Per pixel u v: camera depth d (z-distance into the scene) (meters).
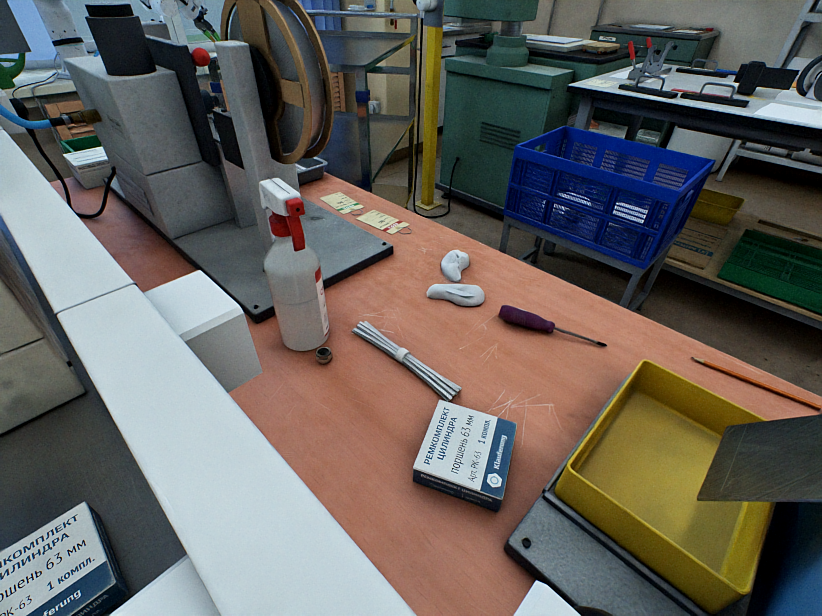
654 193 1.313
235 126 0.587
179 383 0.219
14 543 0.394
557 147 1.826
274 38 0.517
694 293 2.025
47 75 2.086
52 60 2.229
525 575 0.379
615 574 0.363
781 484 0.304
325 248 0.784
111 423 0.500
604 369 0.580
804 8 2.473
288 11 0.517
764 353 1.707
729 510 0.406
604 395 0.544
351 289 0.717
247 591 0.146
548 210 1.614
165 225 0.778
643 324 0.656
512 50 2.076
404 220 0.920
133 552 0.390
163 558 0.386
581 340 0.625
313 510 0.169
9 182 0.419
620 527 0.367
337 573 0.151
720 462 0.362
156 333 0.249
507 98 2.185
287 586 0.148
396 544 0.398
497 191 2.495
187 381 0.220
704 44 3.014
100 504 0.424
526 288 0.727
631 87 1.660
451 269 0.738
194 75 0.665
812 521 0.327
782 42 2.916
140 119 0.673
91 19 0.597
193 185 0.780
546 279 0.749
